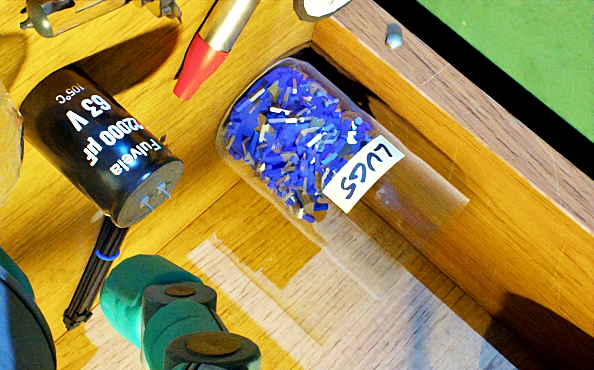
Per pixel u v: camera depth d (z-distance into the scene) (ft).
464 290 2.636
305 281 2.601
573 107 2.202
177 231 2.600
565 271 2.239
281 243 2.639
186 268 2.581
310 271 2.614
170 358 0.769
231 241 2.626
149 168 1.514
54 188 1.862
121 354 2.471
